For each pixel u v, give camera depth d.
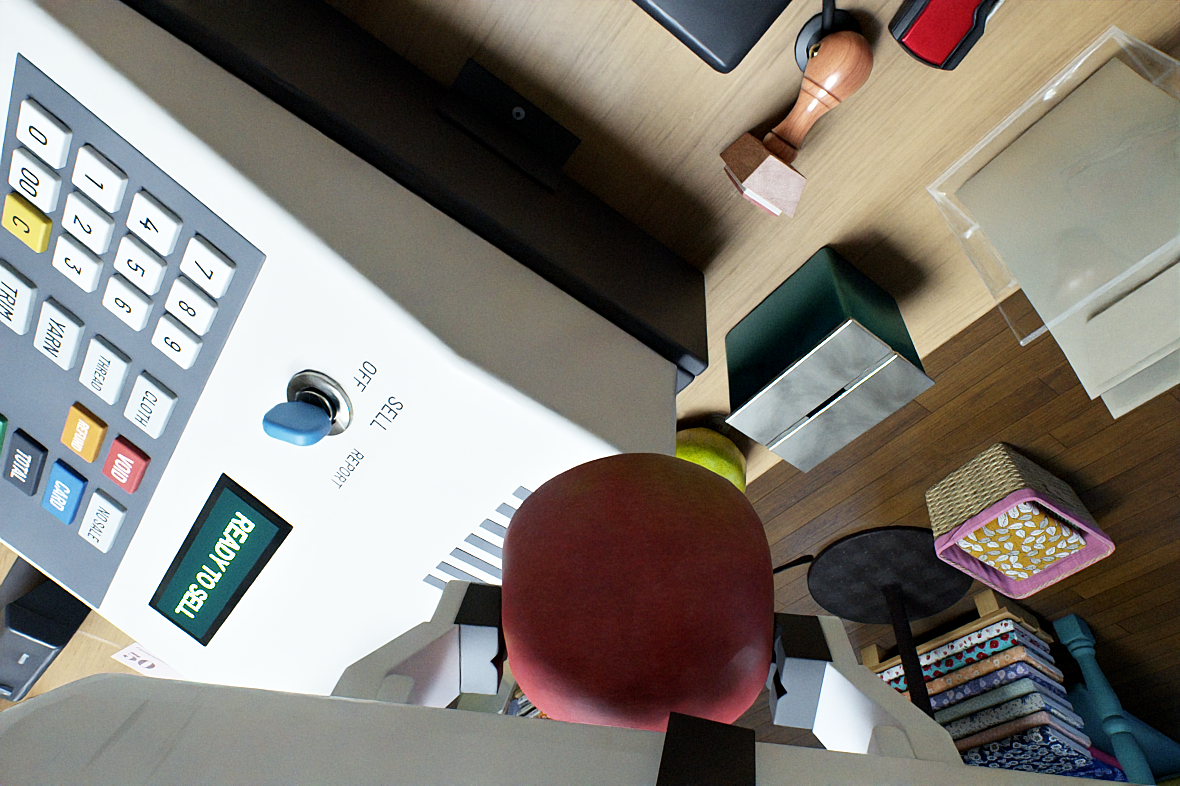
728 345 0.506
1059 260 0.335
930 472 1.819
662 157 0.441
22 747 0.104
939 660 2.129
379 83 0.379
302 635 0.453
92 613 0.875
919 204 0.444
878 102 0.408
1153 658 2.227
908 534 1.949
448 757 0.107
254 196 0.288
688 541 0.136
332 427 0.333
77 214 0.314
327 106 0.337
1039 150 0.386
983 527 1.675
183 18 0.315
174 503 0.410
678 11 0.262
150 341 0.347
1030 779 0.110
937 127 0.414
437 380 0.305
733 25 0.263
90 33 0.284
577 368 0.344
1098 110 0.364
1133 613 2.097
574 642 0.135
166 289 0.326
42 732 0.106
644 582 0.132
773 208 0.387
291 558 0.402
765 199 0.379
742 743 0.112
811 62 0.376
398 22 0.406
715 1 0.258
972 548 1.709
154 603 0.472
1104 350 0.291
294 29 0.361
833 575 2.085
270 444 0.359
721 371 0.543
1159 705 2.390
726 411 0.568
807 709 0.149
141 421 0.372
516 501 0.350
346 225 0.306
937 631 2.250
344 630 0.444
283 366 0.329
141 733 0.108
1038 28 0.376
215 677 0.502
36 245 0.331
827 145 0.426
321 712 0.114
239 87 0.319
